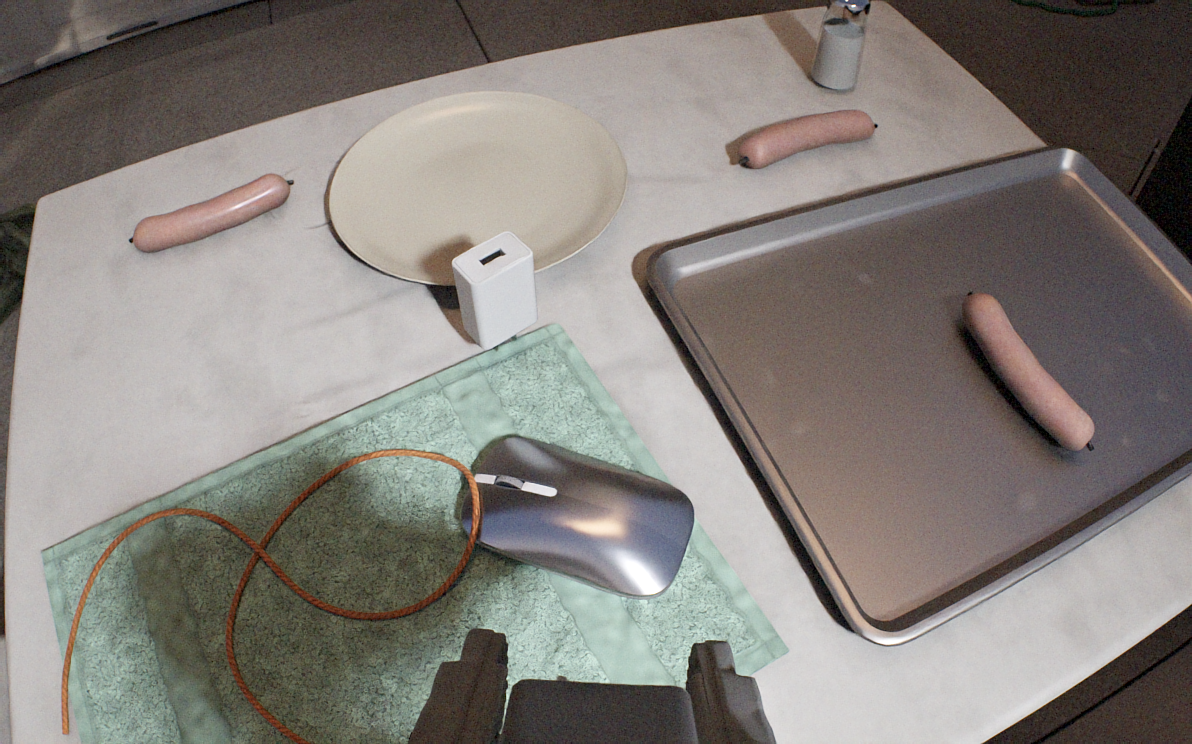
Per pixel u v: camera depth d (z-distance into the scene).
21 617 0.365
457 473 0.419
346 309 0.490
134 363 0.465
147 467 0.423
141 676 0.349
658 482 0.403
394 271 0.482
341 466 0.417
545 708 0.130
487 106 0.588
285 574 0.380
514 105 0.587
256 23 2.004
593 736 0.122
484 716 0.182
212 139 0.597
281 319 0.486
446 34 1.927
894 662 0.365
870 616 0.378
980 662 0.363
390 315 0.487
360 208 0.527
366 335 0.478
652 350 0.473
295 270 0.510
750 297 0.496
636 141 0.586
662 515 0.387
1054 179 0.577
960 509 0.411
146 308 0.492
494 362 0.461
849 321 0.486
